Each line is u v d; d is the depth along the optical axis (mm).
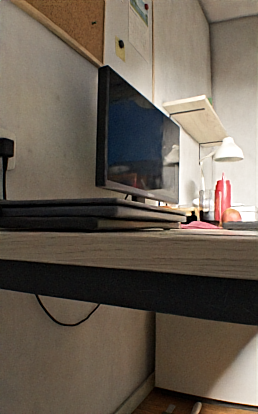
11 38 681
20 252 273
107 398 1042
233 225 663
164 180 1113
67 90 871
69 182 873
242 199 2546
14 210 355
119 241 227
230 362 1187
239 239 189
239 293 225
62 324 822
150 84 1397
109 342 1061
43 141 781
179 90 1837
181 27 1917
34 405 727
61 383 826
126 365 1173
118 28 1126
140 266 219
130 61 1213
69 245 249
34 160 751
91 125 979
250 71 2554
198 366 1244
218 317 231
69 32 859
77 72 915
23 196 718
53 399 792
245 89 2570
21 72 713
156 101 1494
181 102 1520
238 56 2605
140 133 954
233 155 1389
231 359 1186
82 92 937
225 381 1190
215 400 1221
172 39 1741
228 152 1395
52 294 305
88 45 947
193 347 1258
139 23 1297
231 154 1390
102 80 808
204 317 235
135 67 1254
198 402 1203
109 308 1065
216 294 232
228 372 1188
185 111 1623
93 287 283
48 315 768
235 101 2606
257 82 2526
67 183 865
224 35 2666
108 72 803
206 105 1544
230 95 2627
